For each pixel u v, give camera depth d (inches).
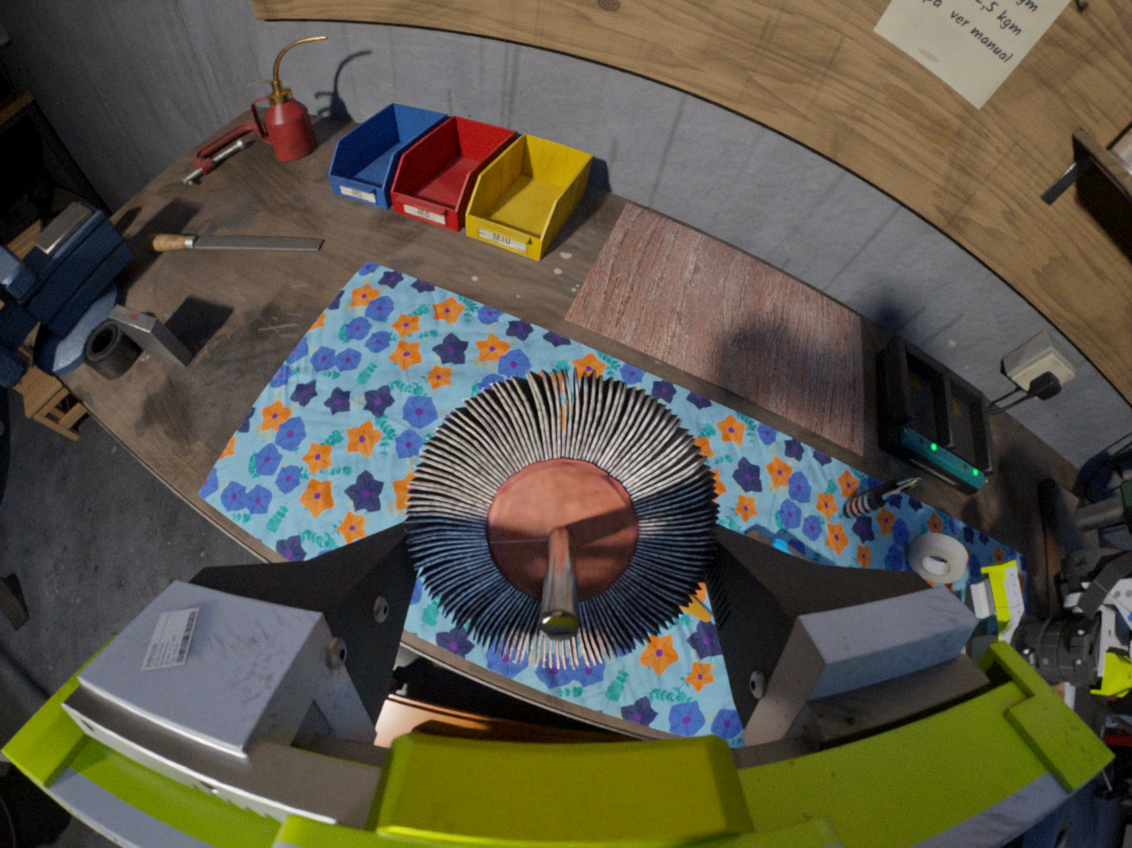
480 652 12.53
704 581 3.97
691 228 23.48
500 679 12.26
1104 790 31.88
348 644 2.64
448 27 16.93
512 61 18.63
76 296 13.17
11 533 32.52
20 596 29.20
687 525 3.96
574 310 19.14
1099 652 6.03
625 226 22.40
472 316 18.26
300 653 2.05
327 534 13.36
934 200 14.92
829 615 2.36
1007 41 7.97
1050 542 17.22
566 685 12.42
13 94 27.94
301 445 14.57
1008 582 10.57
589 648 3.97
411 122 22.12
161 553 38.77
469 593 3.98
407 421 15.72
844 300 23.26
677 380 18.42
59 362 13.02
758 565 3.33
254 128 22.77
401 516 14.13
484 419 3.99
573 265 20.55
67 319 13.02
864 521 16.63
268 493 13.56
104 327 13.58
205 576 2.59
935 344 22.09
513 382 4.29
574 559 3.14
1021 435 21.69
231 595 2.36
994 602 11.13
